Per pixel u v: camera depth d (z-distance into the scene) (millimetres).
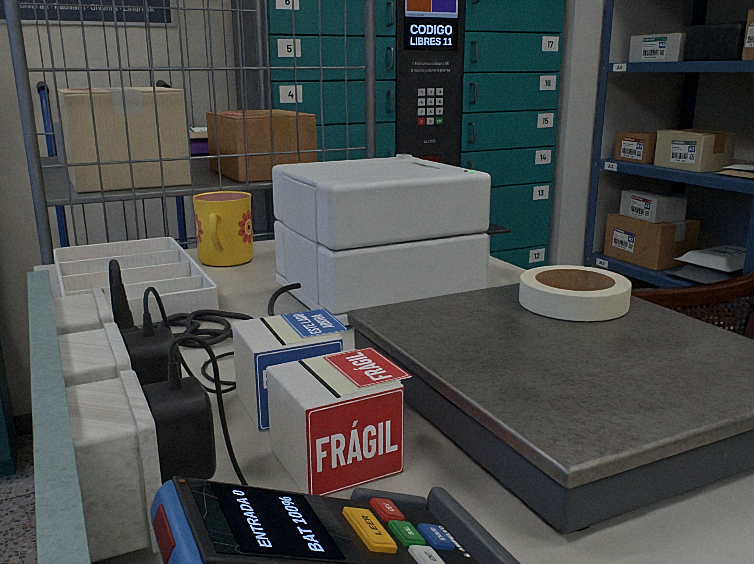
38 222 1136
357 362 522
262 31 1894
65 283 897
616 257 2606
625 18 2517
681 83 2715
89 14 2146
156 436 389
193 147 1682
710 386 511
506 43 2359
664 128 2737
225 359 712
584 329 625
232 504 317
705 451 466
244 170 1307
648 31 2578
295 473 494
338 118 2166
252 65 2198
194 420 418
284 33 2028
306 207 801
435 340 602
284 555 292
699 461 466
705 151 2221
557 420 463
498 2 2305
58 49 2140
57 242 2280
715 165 2256
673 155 2315
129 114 1210
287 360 561
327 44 2091
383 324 640
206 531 289
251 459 529
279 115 1316
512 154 2486
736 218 2607
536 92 2462
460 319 652
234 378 668
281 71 2052
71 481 314
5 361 2304
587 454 422
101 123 1195
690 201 2781
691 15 2649
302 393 478
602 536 439
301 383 493
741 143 2549
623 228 2557
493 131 2426
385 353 623
